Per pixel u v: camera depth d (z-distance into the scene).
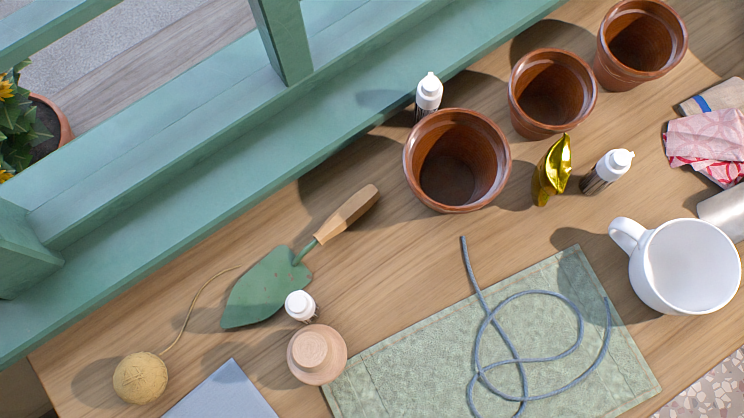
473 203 0.879
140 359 0.879
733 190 0.957
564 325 0.935
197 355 0.934
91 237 0.914
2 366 0.891
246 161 0.937
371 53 0.973
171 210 0.922
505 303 0.936
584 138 1.003
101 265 0.905
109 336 0.942
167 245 0.910
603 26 0.925
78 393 0.924
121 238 0.913
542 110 1.005
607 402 0.910
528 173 0.991
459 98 1.020
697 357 0.927
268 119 0.951
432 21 0.984
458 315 0.940
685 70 1.027
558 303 0.942
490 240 0.968
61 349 0.938
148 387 0.869
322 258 0.965
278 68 0.868
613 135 1.004
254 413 0.912
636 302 0.945
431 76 0.881
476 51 0.975
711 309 0.846
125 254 0.908
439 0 0.956
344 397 0.915
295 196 0.986
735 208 0.973
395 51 0.974
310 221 0.977
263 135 0.946
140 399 0.871
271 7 0.717
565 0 1.013
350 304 0.949
